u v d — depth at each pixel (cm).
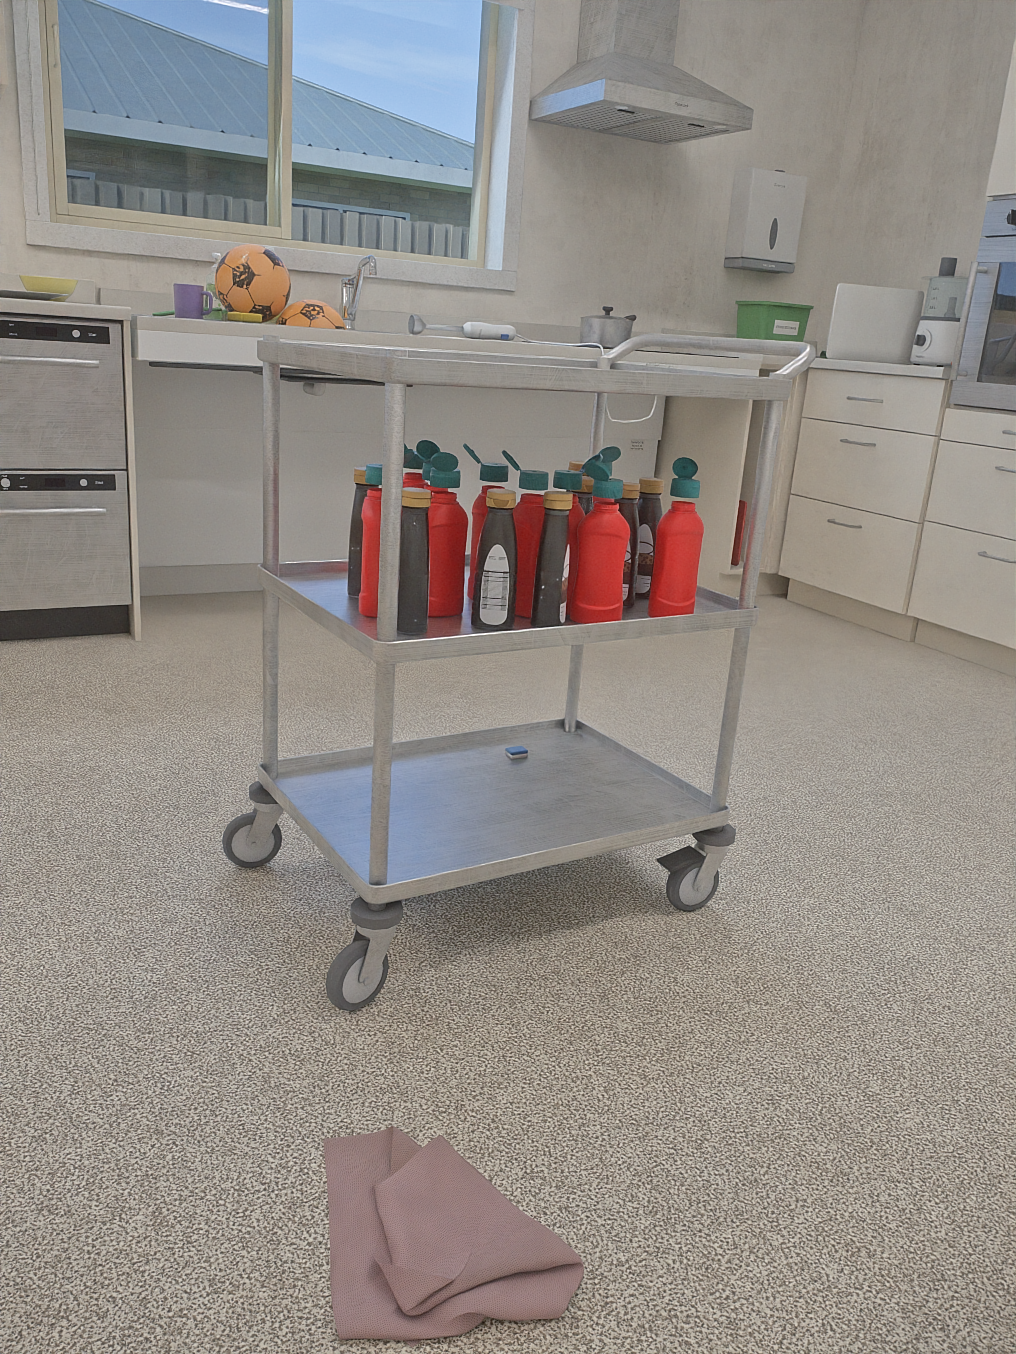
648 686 297.4
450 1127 127.2
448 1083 134.7
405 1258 106.7
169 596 354.2
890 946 173.9
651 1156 125.0
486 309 388.4
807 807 225.2
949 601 344.6
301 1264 107.3
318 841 157.5
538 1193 118.4
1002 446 323.1
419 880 146.2
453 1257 107.7
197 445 344.7
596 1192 119.1
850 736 269.7
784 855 202.8
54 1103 126.4
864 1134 131.1
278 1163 119.9
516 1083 135.6
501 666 305.6
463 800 176.7
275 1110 127.9
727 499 399.2
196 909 169.7
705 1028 149.3
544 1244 108.1
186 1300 102.5
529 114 373.3
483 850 160.1
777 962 166.9
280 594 160.8
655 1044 145.1
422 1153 120.7
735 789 231.7
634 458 426.0
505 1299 102.1
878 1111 135.3
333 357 135.0
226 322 288.2
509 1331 101.7
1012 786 244.9
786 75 418.3
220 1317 101.0
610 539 152.7
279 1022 143.9
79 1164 117.7
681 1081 138.2
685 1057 142.9
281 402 351.4
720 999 156.3
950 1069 144.5
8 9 295.8
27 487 280.1
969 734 277.7
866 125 430.1
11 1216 110.4
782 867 198.0
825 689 306.5
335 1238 110.3
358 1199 115.0
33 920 163.4
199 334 285.8
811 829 214.8
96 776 214.9
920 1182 124.1
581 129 385.1
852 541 375.9
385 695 135.8
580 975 159.6
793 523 400.6
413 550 141.1
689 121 357.2
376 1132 124.9
